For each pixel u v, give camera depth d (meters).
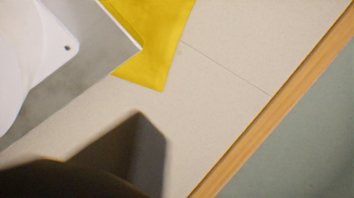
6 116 0.432
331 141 1.575
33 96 0.511
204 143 0.540
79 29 0.486
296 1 0.486
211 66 0.512
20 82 0.421
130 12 0.497
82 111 0.536
